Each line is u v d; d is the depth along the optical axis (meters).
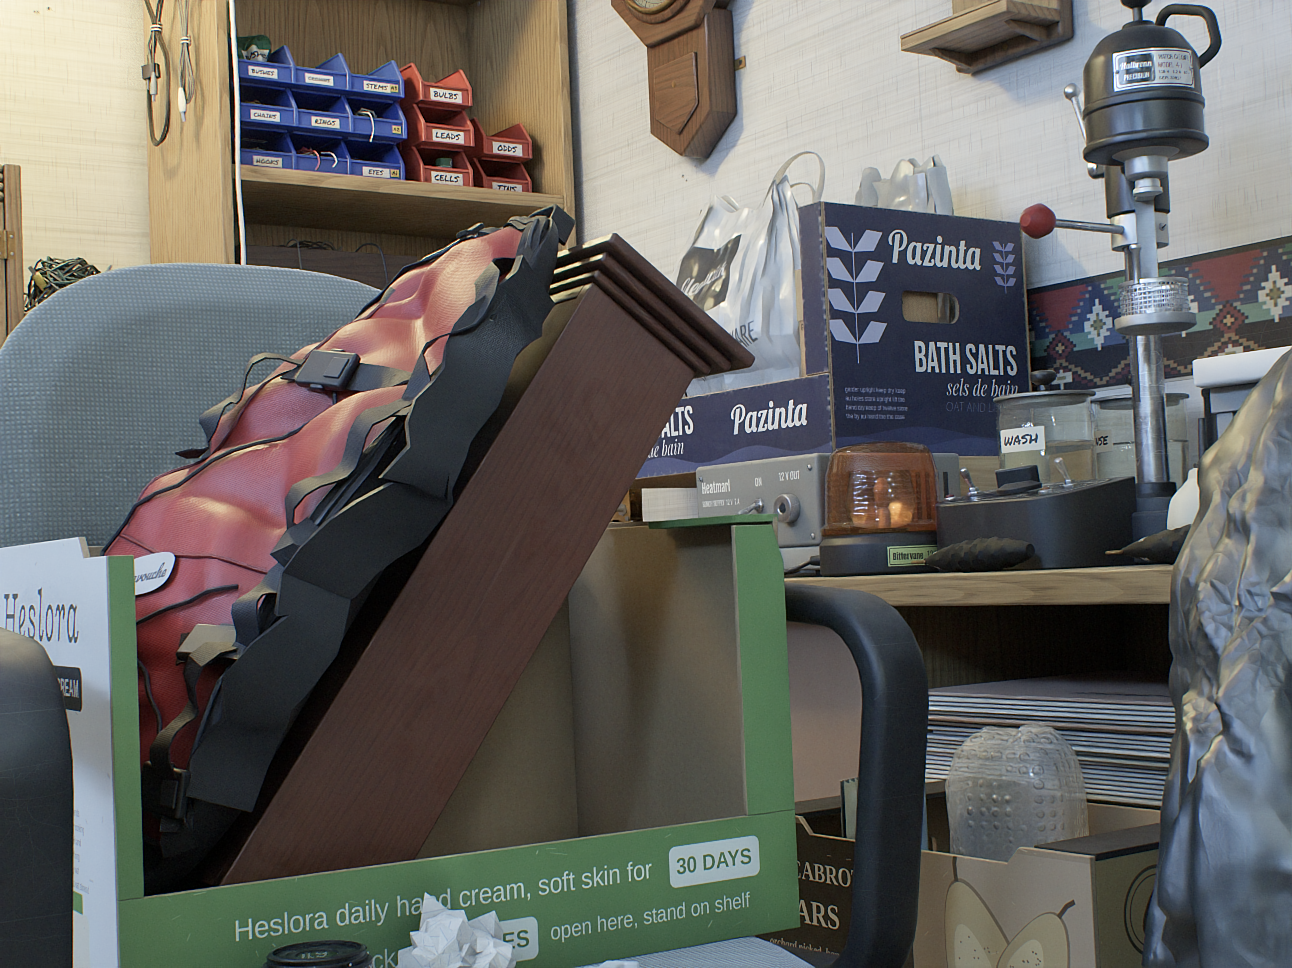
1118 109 1.601
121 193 2.771
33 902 0.842
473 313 1.082
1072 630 1.862
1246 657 0.935
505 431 1.126
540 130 2.895
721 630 1.225
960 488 1.920
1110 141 1.603
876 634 1.139
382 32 3.000
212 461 1.124
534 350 1.173
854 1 2.320
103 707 0.949
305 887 0.984
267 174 2.554
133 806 0.937
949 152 2.179
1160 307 1.603
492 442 1.122
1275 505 0.981
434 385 1.050
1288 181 1.786
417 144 2.742
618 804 1.343
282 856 1.031
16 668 0.862
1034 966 1.175
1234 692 0.927
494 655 1.111
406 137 2.701
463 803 1.346
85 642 0.978
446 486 1.034
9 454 1.218
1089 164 1.772
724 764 1.224
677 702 1.273
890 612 1.162
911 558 1.649
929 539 1.660
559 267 1.214
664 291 1.170
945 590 1.554
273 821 1.030
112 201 2.762
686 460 2.053
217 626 1.023
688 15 2.516
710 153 2.580
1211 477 1.044
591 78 2.838
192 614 1.050
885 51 2.272
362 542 1.011
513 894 1.051
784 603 1.169
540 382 1.141
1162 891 0.928
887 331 1.903
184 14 2.549
